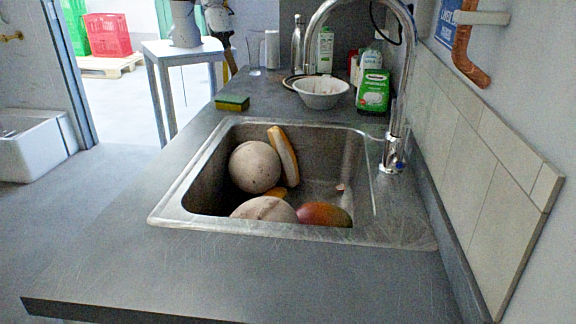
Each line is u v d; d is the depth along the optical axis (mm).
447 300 473
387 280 502
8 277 1632
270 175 887
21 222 1974
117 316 464
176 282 493
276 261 530
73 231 1916
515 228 356
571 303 280
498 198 395
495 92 436
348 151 990
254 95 1197
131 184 707
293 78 1347
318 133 981
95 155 2667
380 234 584
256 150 884
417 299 474
